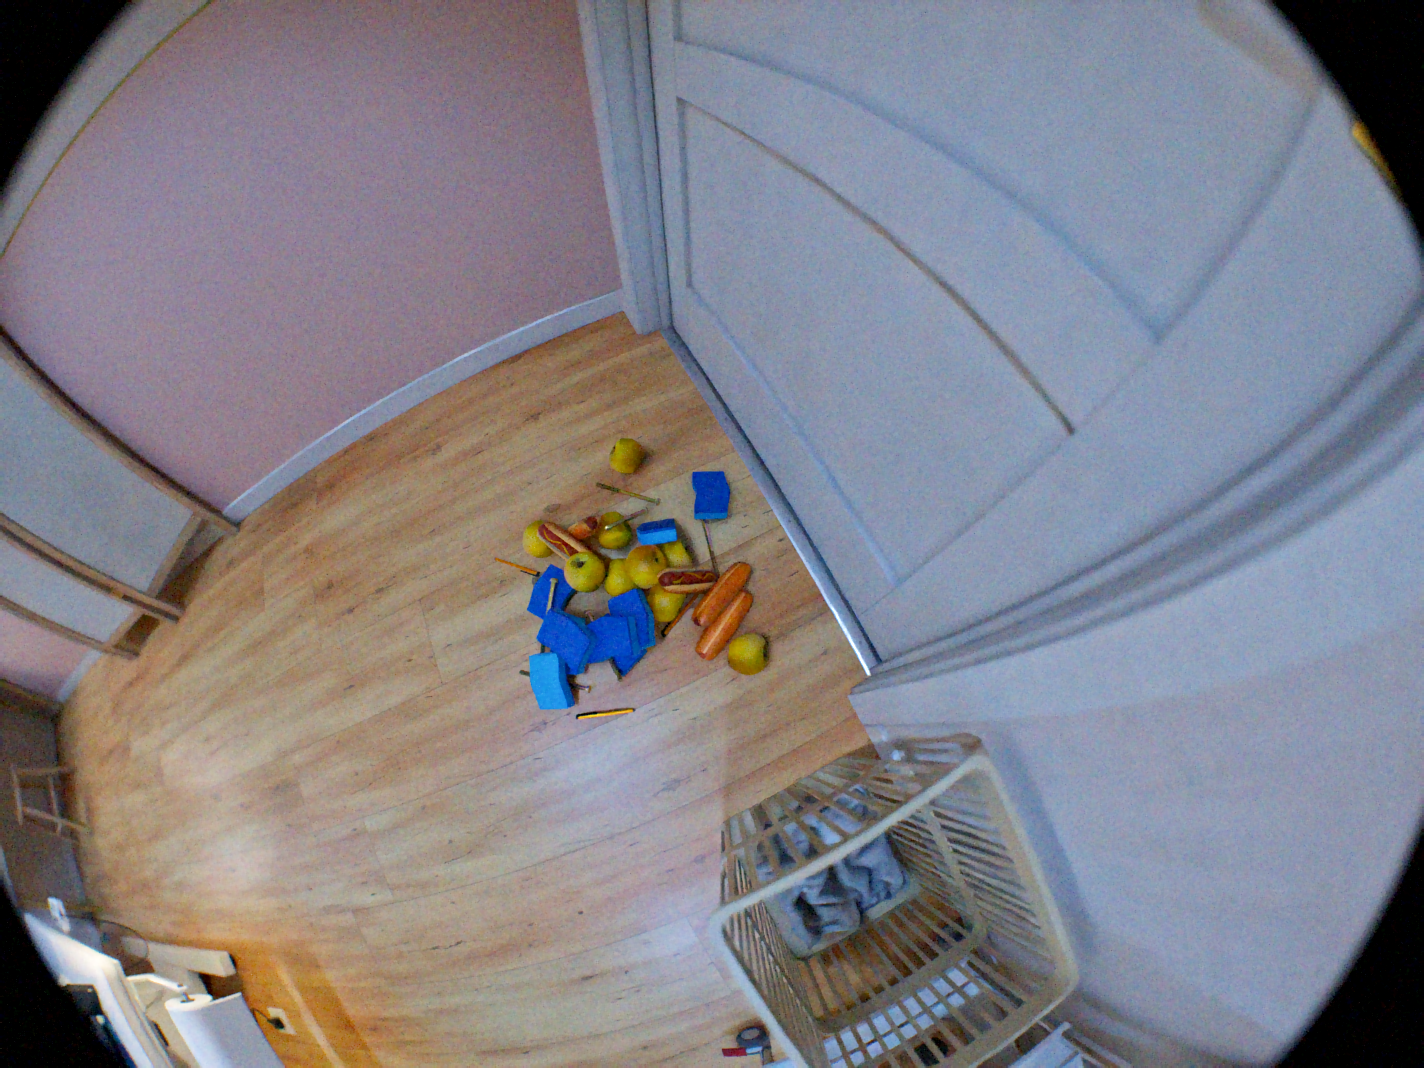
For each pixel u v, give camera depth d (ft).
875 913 2.068
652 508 3.078
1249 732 0.387
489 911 2.093
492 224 2.561
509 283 3.053
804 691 2.620
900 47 0.710
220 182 1.123
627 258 2.963
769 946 1.523
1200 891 0.444
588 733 2.546
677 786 2.429
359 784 2.357
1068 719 0.936
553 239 2.909
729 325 2.748
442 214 2.298
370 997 1.683
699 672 2.677
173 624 2.690
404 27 1.097
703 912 2.132
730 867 1.434
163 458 2.088
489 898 2.129
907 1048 0.947
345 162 1.610
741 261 2.198
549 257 3.030
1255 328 0.348
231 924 1.662
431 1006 1.739
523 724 2.561
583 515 3.069
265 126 1.073
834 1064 1.353
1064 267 0.716
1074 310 0.750
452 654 2.719
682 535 3.003
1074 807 0.958
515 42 1.511
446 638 2.758
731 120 1.493
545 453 3.262
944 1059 0.793
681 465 3.197
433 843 2.245
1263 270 0.277
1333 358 0.195
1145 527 0.777
